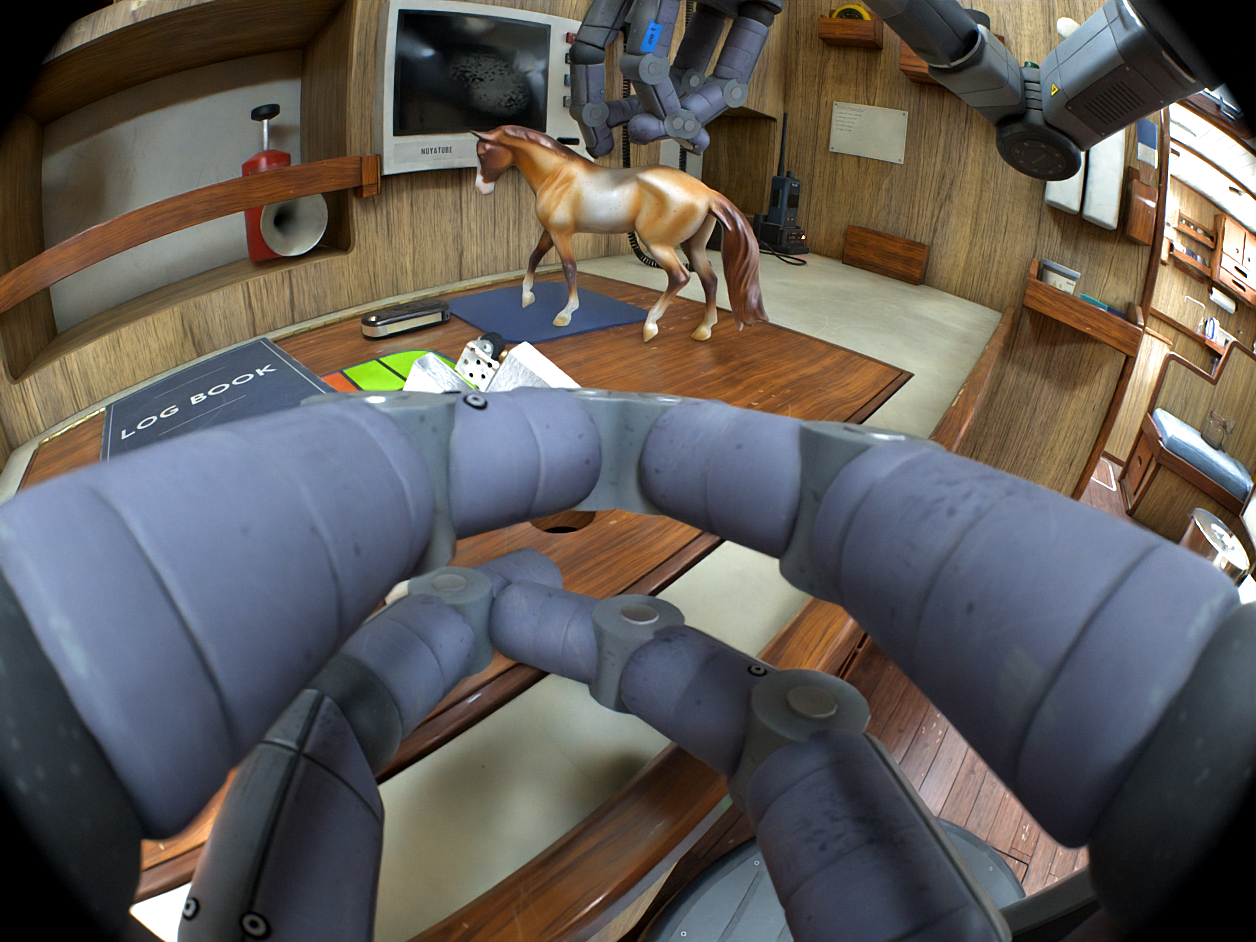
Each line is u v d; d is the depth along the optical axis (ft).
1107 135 0.786
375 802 0.177
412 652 0.275
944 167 2.179
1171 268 5.584
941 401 1.049
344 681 0.224
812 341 1.325
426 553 0.197
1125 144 1.282
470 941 0.196
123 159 1.005
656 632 0.317
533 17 1.314
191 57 0.913
